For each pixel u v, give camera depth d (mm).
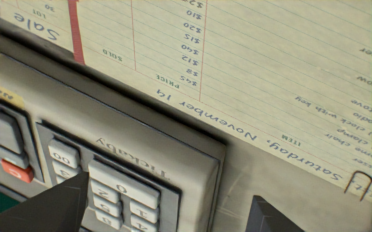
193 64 405
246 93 403
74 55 462
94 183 531
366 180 418
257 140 439
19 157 562
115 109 495
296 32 342
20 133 539
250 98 405
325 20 327
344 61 343
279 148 434
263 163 498
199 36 381
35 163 576
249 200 554
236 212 582
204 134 500
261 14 344
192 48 393
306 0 322
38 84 501
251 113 417
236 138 487
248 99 407
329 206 503
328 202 499
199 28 375
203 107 437
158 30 394
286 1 329
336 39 333
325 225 529
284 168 490
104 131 492
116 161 511
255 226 204
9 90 503
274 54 364
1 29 518
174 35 391
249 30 358
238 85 401
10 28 511
